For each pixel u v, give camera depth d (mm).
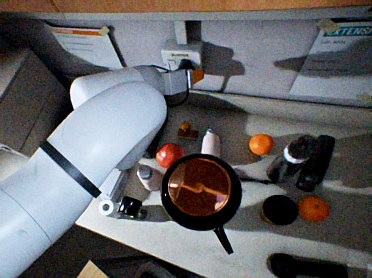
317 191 556
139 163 717
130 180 704
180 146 699
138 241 631
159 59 618
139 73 358
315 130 609
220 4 147
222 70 577
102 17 528
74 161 216
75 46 677
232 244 565
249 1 140
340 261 498
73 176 212
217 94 649
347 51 423
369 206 520
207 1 148
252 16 409
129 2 169
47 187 214
